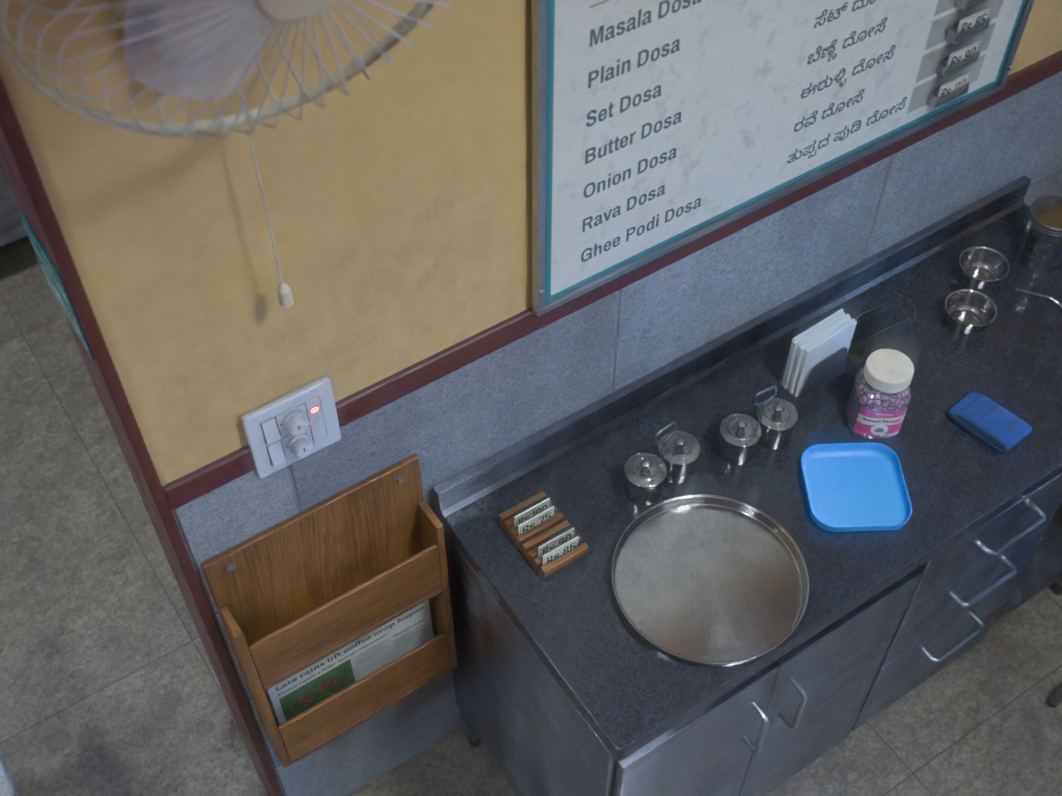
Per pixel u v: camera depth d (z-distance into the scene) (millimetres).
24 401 3506
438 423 2026
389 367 1868
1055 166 2692
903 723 2879
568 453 2250
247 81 1391
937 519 2154
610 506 2176
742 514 2162
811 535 2135
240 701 2245
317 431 1845
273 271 1604
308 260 1627
